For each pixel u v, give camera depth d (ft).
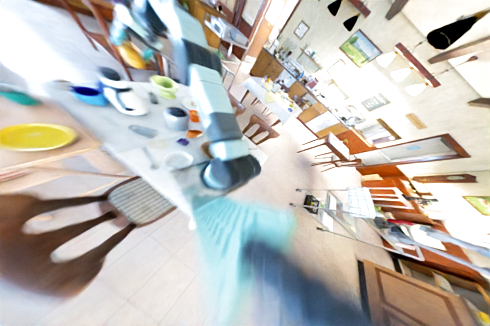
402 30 6.853
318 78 9.695
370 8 6.958
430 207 8.185
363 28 7.540
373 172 13.354
